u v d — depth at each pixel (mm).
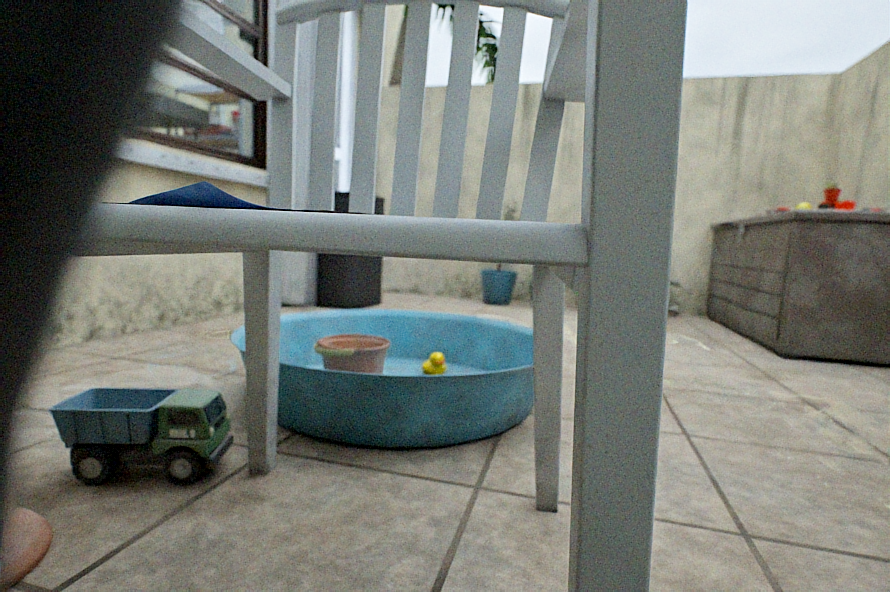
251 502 747
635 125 275
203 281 2226
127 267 1842
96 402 852
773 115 2995
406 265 3692
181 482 778
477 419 972
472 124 3468
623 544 285
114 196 1769
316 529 687
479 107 3445
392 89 3594
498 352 1498
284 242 311
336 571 603
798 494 857
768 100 2994
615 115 276
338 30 760
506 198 3455
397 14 10748
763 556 676
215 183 2252
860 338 1905
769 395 1459
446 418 939
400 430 929
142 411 757
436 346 1618
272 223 316
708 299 3074
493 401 977
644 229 276
